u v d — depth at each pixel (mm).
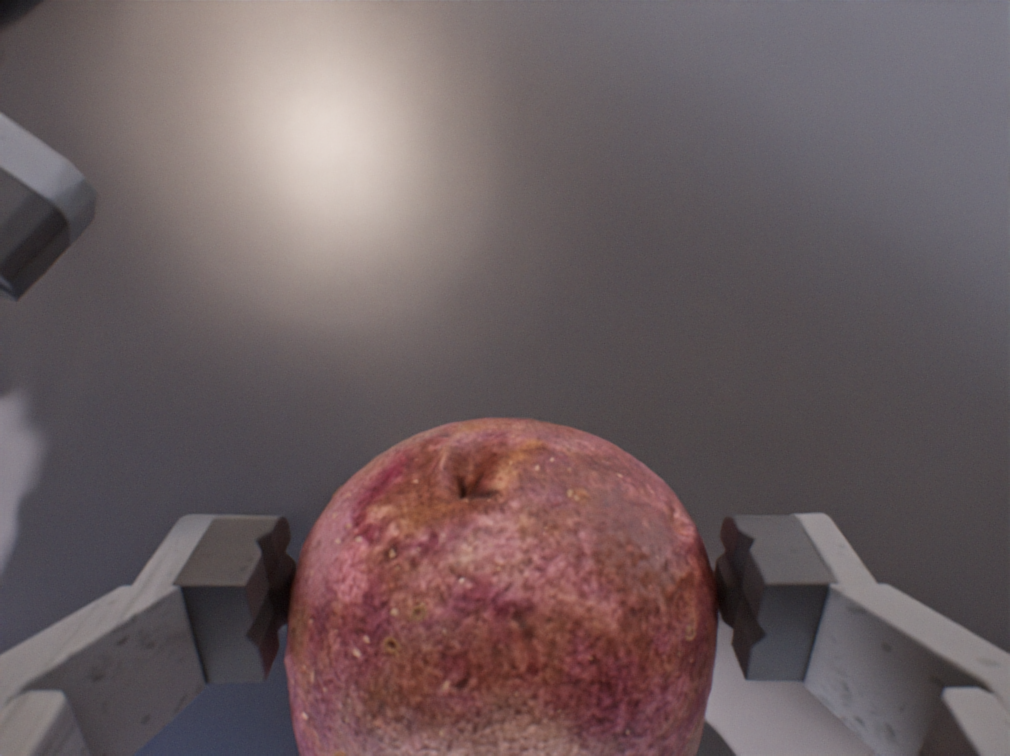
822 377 220
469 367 213
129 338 209
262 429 202
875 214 244
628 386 215
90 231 220
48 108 235
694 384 216
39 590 183
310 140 238
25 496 191
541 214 234
